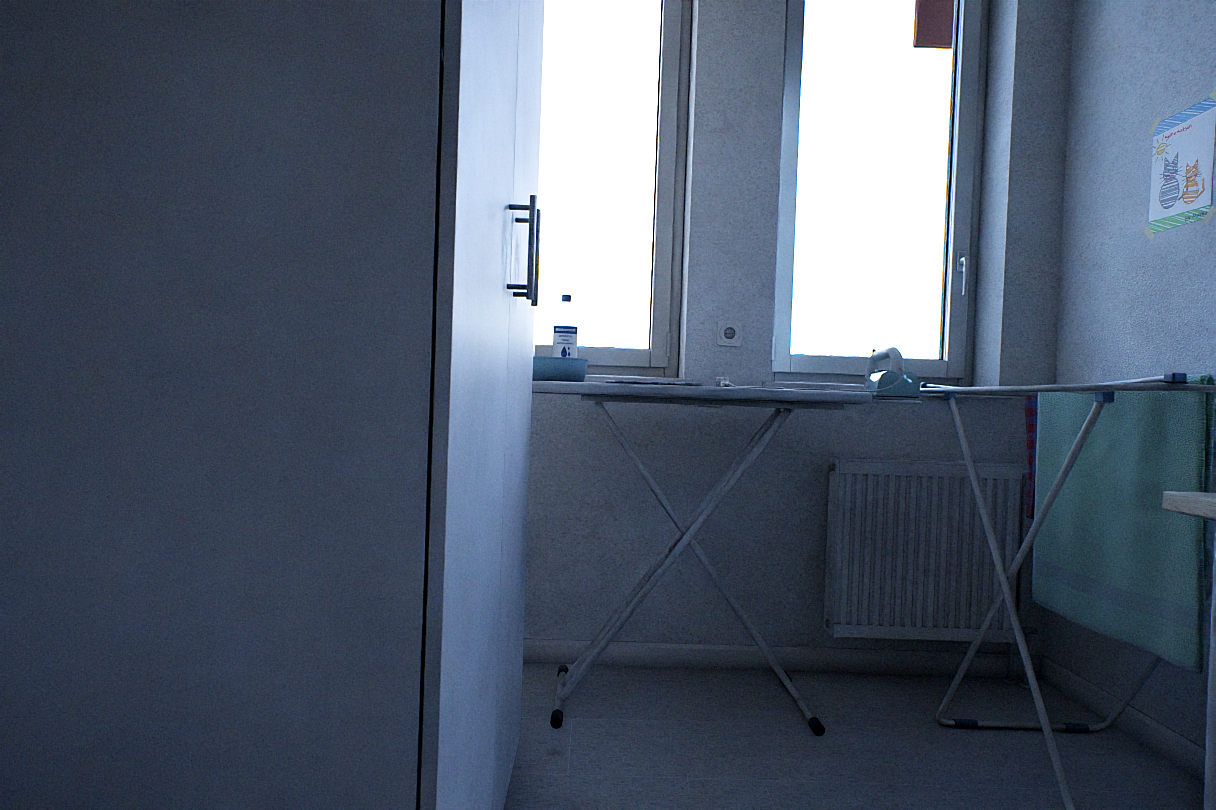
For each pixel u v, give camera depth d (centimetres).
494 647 125.6
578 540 249.0
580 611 249.4
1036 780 182.3
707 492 249.5
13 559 79.6
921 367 265.5
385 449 80.1
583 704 216.4
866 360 265.1
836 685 238.2
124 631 79.9
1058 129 249.6
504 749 147.1
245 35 79.1
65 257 79.2
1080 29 244.9
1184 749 190.7
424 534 80.3
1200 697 188.0
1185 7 201.1
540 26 169.6
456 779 93.0
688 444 249.1
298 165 79.4
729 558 250.0
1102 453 157.6
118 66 78.9
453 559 85.5
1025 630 242.1
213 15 79.0
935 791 175.1
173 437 79.7
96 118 79.0
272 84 79.2
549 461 248.4
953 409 200.7
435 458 80.4
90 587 79.8
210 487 79.8
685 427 249.0
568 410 248.2
